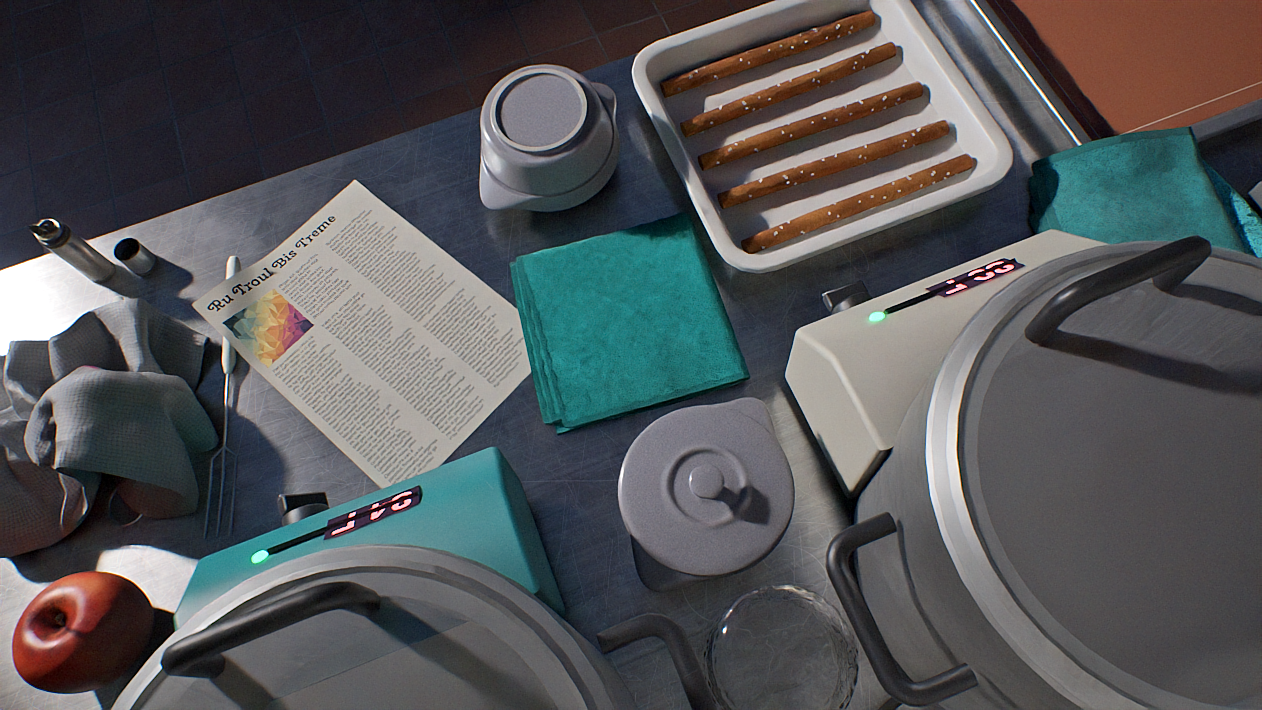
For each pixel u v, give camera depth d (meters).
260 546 0.439
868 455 0.437
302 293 0.598
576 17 1.868
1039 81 0.609
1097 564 0.371
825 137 0.624
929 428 0.342
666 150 0.631
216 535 0.531
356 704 0.386
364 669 0.391
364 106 1.799
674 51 0.634
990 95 0.637
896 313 0.461
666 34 1.838
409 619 0.396
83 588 0.472
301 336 0.585
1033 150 0.617
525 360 0.570
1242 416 0.394
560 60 1.823
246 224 0.623
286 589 0.324
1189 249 0.317
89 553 0.533
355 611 0.303
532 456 0.544
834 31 0.648
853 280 0.583
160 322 0.579
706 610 0.503
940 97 0.619
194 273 0.609
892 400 0.427
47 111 1.834
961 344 0.353
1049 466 0.389
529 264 0.588
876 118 0.629
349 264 0.605
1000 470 0.389
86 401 0.496
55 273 0.614
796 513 0.523
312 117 1.794
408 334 0.581
